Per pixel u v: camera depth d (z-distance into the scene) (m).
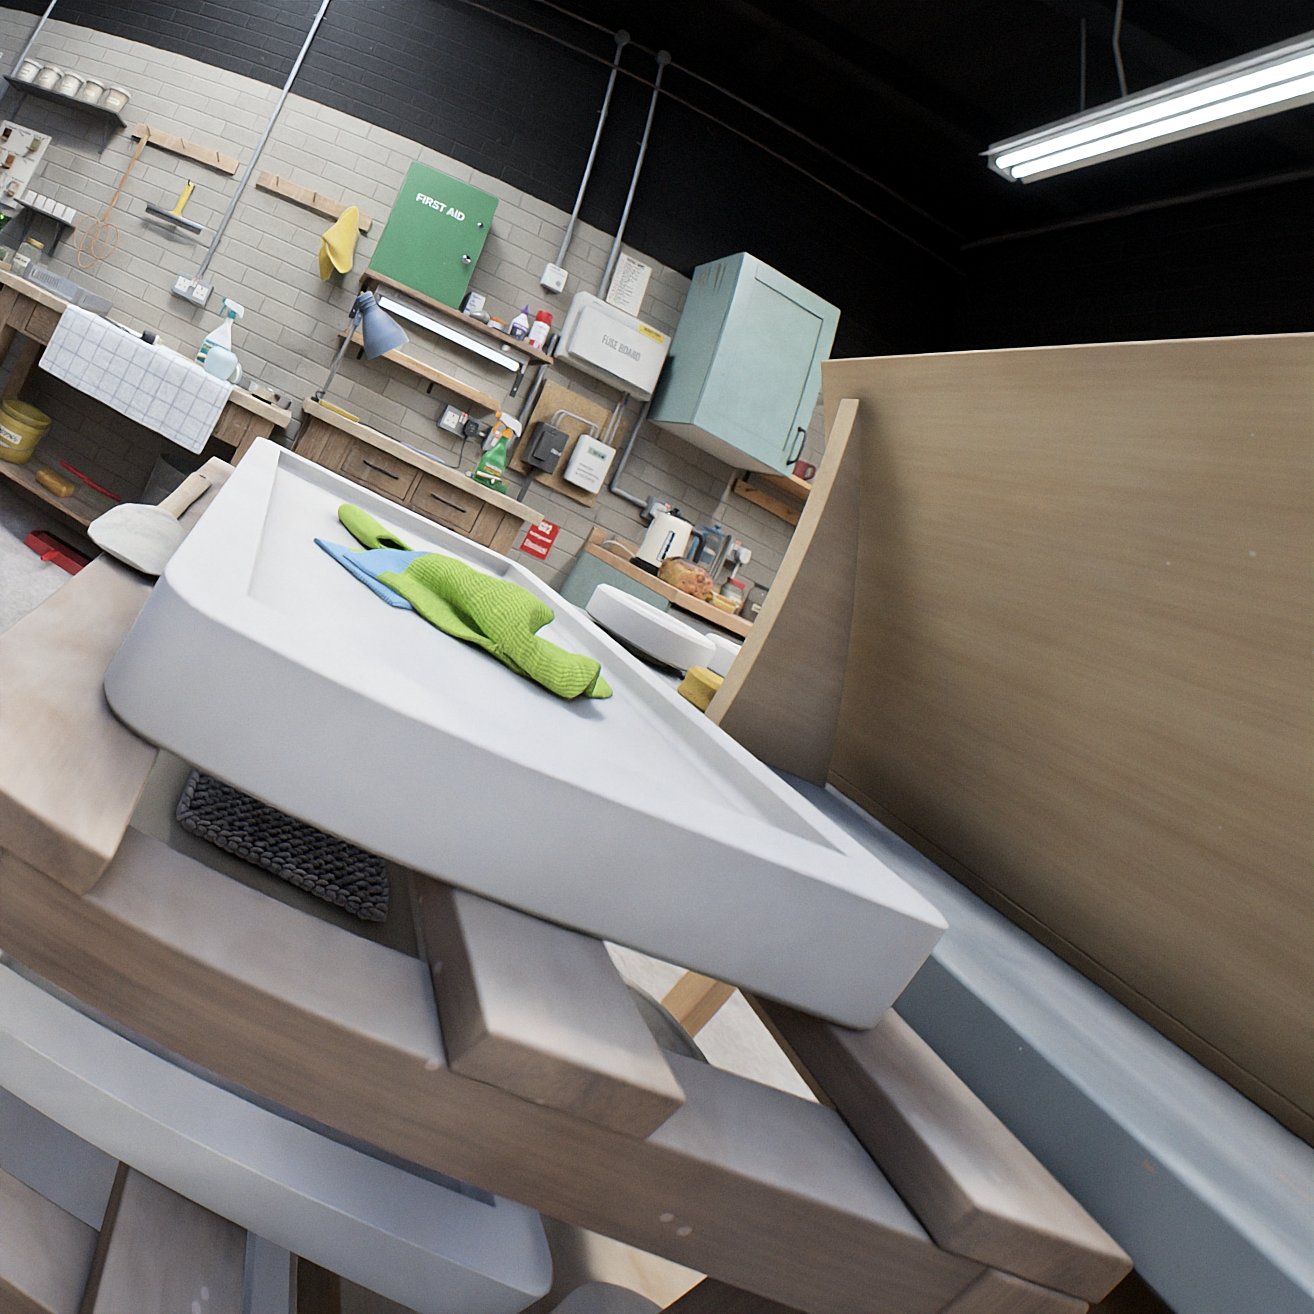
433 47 2.158
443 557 0.348
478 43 2.107
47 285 2.341
